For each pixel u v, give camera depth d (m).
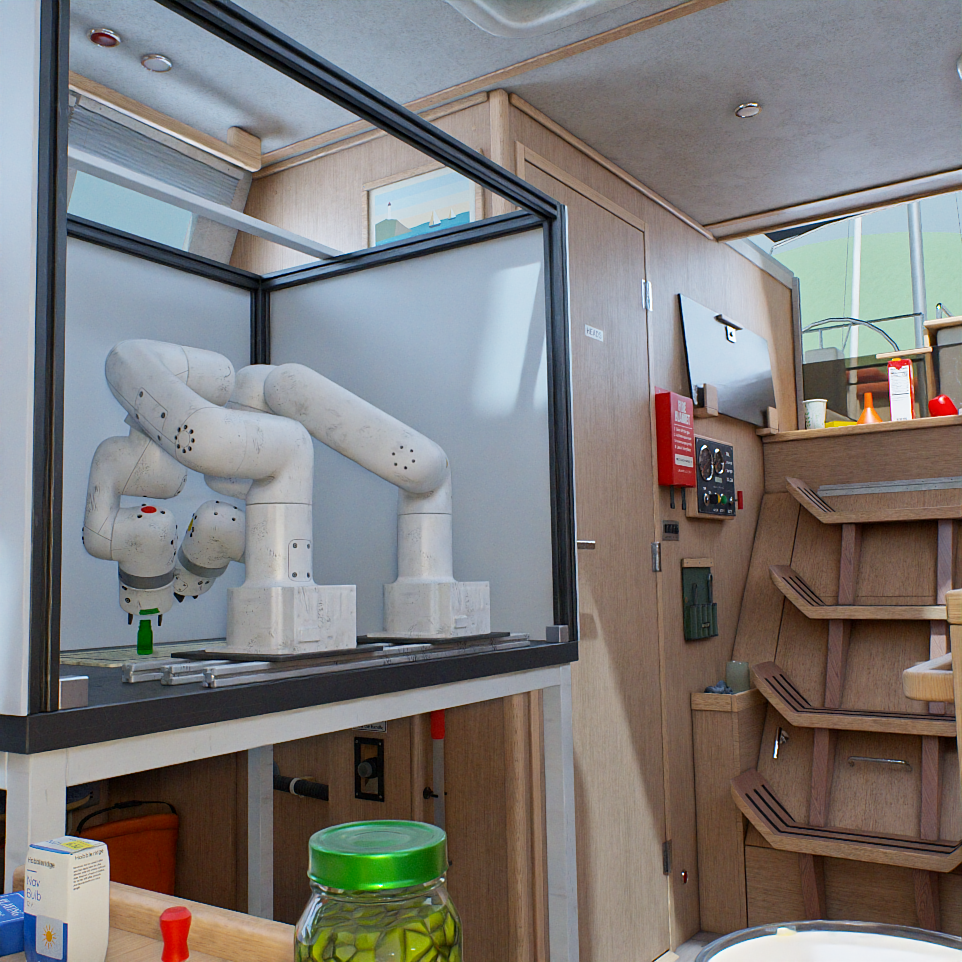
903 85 2.189
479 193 2.158
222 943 0.614
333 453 1.998
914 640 2.770
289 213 2.499
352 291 1.998
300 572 1.206
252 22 1.135
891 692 2.710
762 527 3.264
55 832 0.879
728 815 2.677
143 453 1.385
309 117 2.280
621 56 2.040
